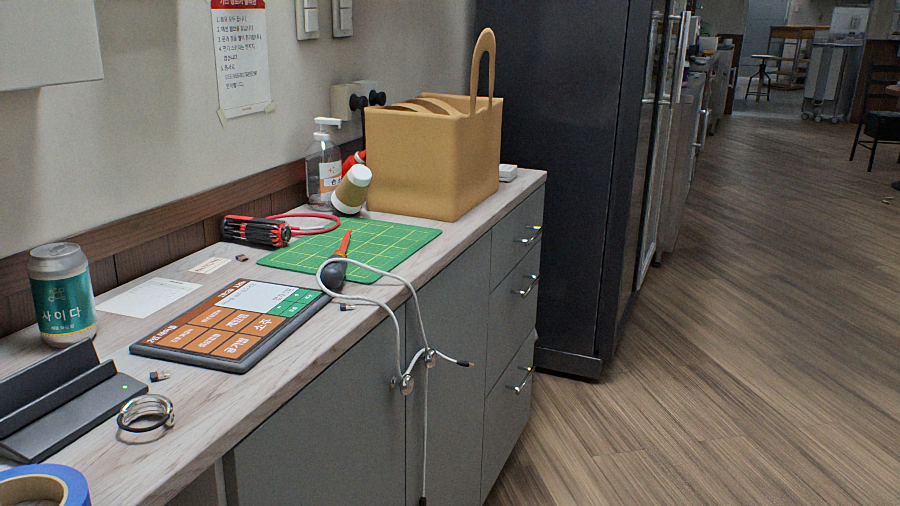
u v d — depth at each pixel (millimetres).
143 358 862
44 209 940
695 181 5370
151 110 1087
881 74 7992
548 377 2523
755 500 1920
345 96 1546
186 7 1124
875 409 2370
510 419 1897
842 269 3633
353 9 1596
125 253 1084
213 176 1241
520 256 1742
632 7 2056
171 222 1157
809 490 1965
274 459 823
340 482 994
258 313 960
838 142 7064
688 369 2601
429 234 1327
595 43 2114
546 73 2197
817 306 3176
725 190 5129
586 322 2406
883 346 2814
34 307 950
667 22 2508
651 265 3616
